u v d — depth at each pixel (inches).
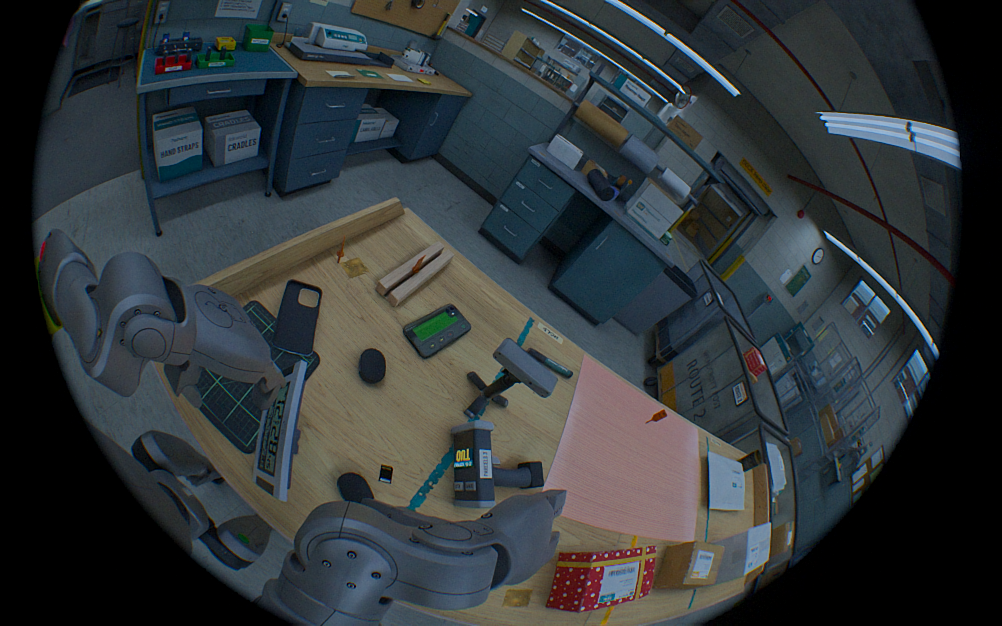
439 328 23.15
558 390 24.14
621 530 12.12
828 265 120.59
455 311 25.62
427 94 96.11
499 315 28.67
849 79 37.89
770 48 74.67
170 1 18.58
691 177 161.20
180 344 3.27
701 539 9.93
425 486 12.17
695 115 149.87
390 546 2.28
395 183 96.72
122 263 2.22
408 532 3.09
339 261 22.67
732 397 43.02
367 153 101.21
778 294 147.00
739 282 160.84
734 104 136.24
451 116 110.83
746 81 121.75
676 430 25.02
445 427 16.60
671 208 74.51
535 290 92.12
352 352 17.61
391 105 103.20
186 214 39.65
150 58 19.34
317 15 57.68
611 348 87.09
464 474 12.94
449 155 123.01
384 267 25.59
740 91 100.04
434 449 14.79
